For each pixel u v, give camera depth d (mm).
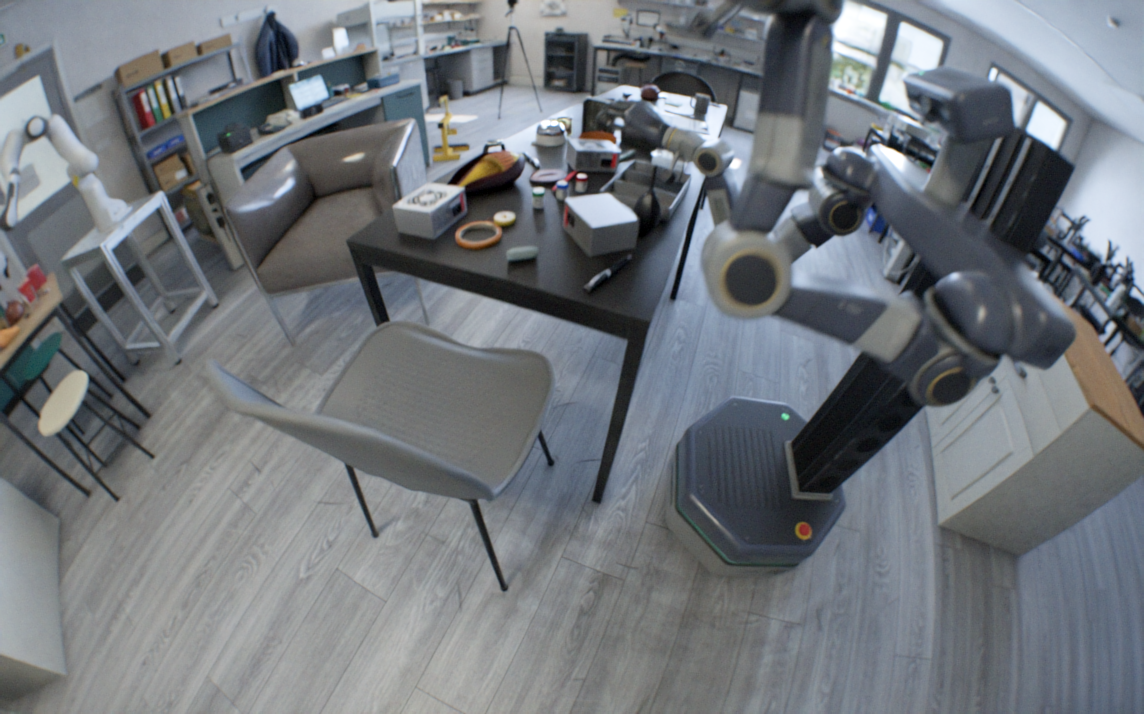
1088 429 501
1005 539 887
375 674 790
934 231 377
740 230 349
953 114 270
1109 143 1452
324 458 1222
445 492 559
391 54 3621
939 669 693
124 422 1199
